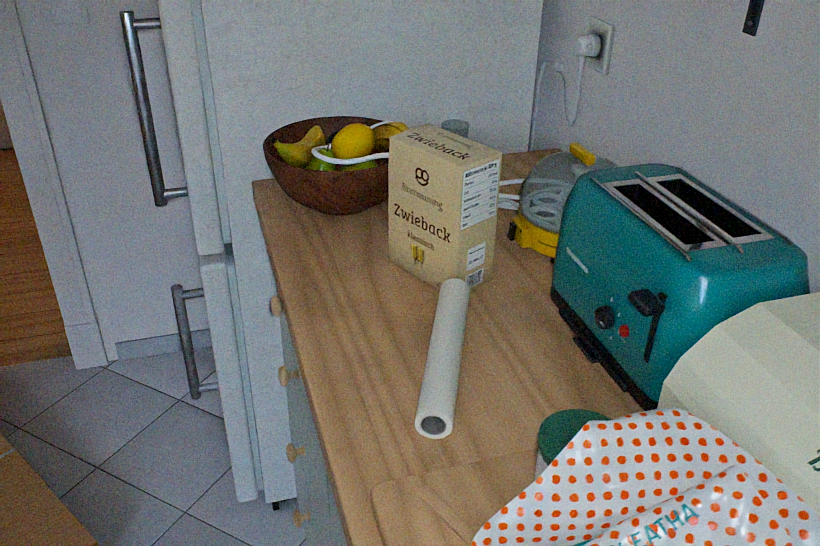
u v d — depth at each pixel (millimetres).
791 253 726
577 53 1255
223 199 1353
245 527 1761
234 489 1860
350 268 1046
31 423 2050
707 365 662
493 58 1357
